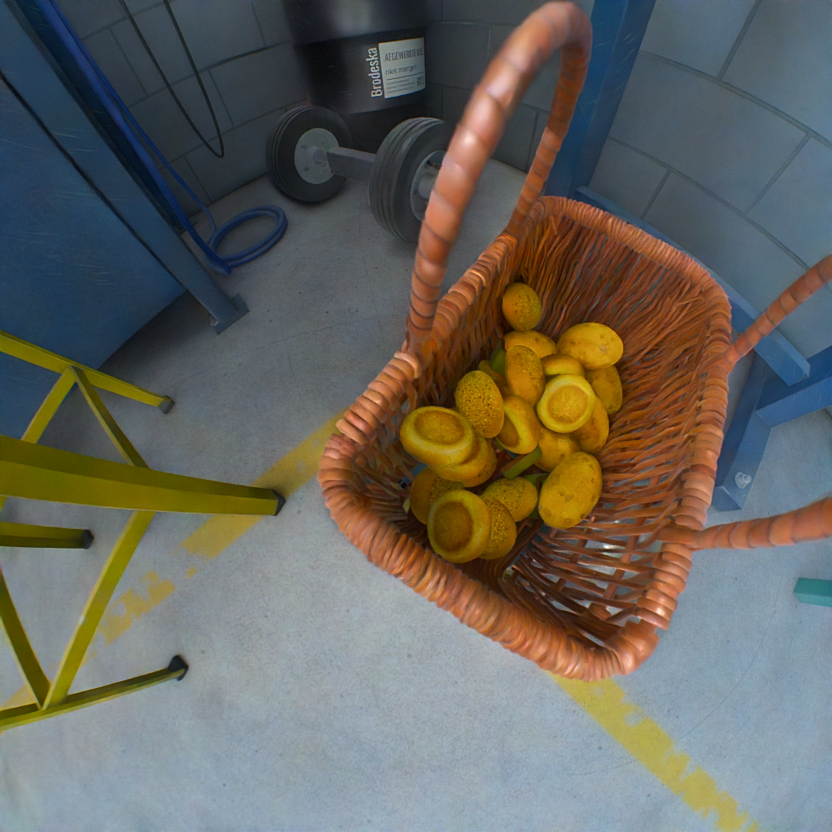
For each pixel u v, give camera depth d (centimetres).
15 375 26.6
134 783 20.1
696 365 22.5
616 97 29.4
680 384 24.5
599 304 35.5
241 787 22.6
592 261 31.2
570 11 5.1
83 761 19.8
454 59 59.1
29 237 19.6
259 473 42.7
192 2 32.1
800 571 28.8
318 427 45.3
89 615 16.1
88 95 31.3
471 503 26.9
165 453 44.6
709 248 48.3
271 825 20.1
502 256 23.2
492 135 7.2
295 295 57.0
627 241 25.4
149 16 29.0
